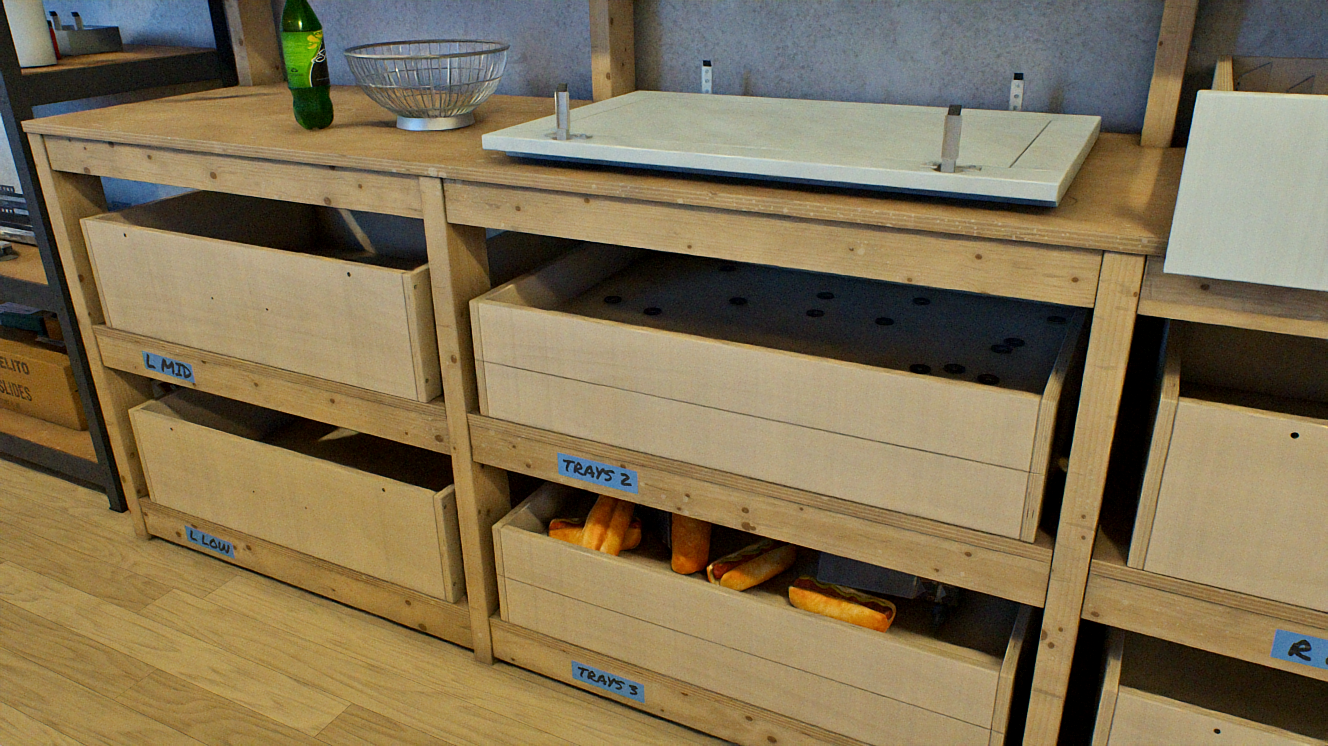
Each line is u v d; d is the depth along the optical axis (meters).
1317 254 0.868
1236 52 1.343
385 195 1.386
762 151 1.161
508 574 1.559
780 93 1.657
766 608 1.344
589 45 1.787
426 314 1.464
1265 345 1.413
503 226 1.310
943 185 1.042
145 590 1.867
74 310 1.953
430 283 1.460
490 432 1.461
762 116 1.384
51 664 1.679
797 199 1.104
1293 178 0.856
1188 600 1.068
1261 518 1.002
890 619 1.391
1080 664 1.487
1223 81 1.089
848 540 1.241
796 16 1.598
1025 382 1.273
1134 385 1.514
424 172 1.328
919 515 1.183
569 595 1.513
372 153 1.385
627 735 1.506
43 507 2.150
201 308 1.672
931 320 1.481
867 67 1.576
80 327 1.849
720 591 1.374
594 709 1.558
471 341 1.448
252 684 1.625
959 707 1.257
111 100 2.444
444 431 1.505
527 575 1.540
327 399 1.604
